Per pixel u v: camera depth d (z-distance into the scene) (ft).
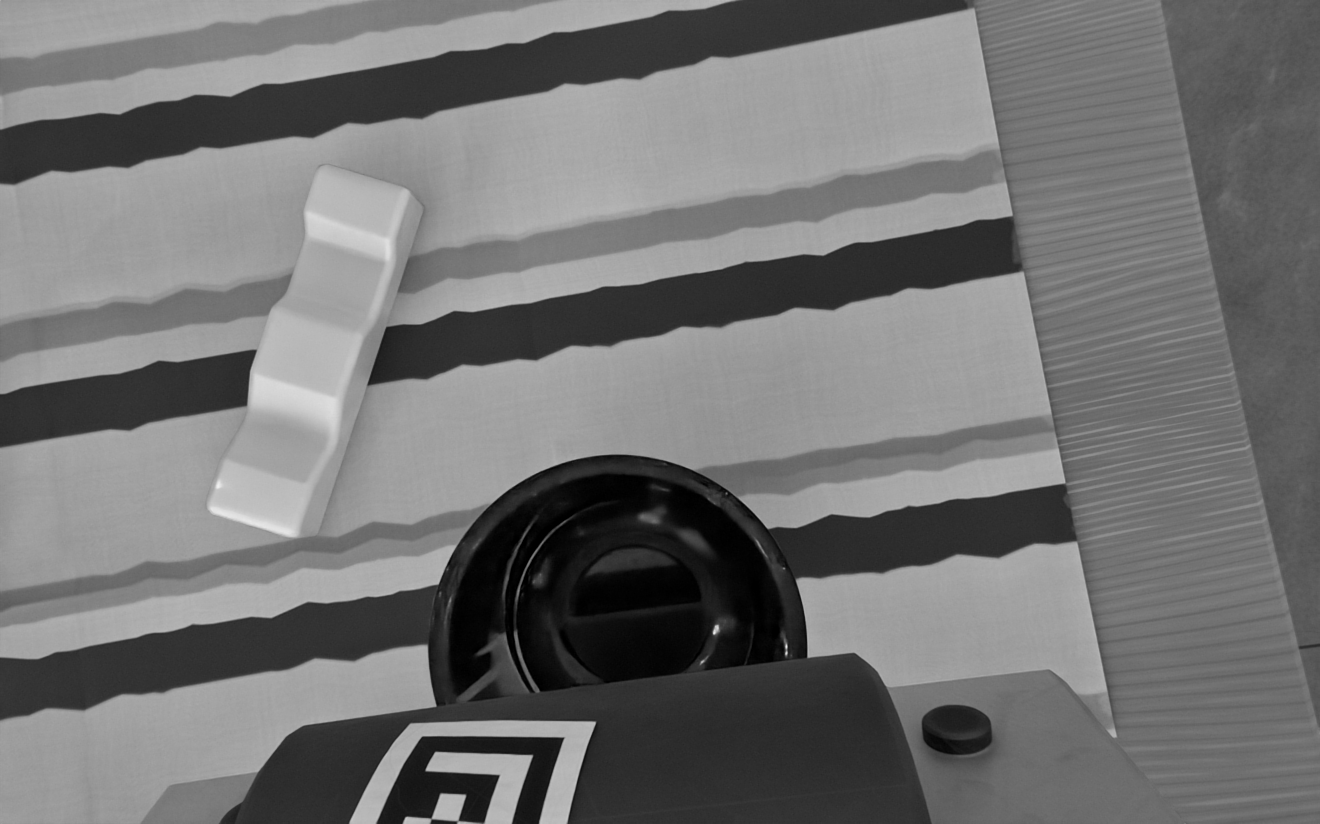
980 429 0.756
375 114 0.793
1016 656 0.745
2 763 0.773
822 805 0.232
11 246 0.797
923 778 0.313
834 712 0.250
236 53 0.800
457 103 0.790
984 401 0.758
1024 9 0.779
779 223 0.774
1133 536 0.750
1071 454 0.756
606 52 0.788
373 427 0.777
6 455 0.788
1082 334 0.761
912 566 0.753
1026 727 0.333
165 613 0.774
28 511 0.784
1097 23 0.776
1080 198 0.768
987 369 0.760
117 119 0.801
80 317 0.792
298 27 0.799
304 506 0.729
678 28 0.787
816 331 0.767
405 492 0.772
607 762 0.246
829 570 0.754
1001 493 0.753
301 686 0.766
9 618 0.779
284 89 0.797
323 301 0.750
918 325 0.764
